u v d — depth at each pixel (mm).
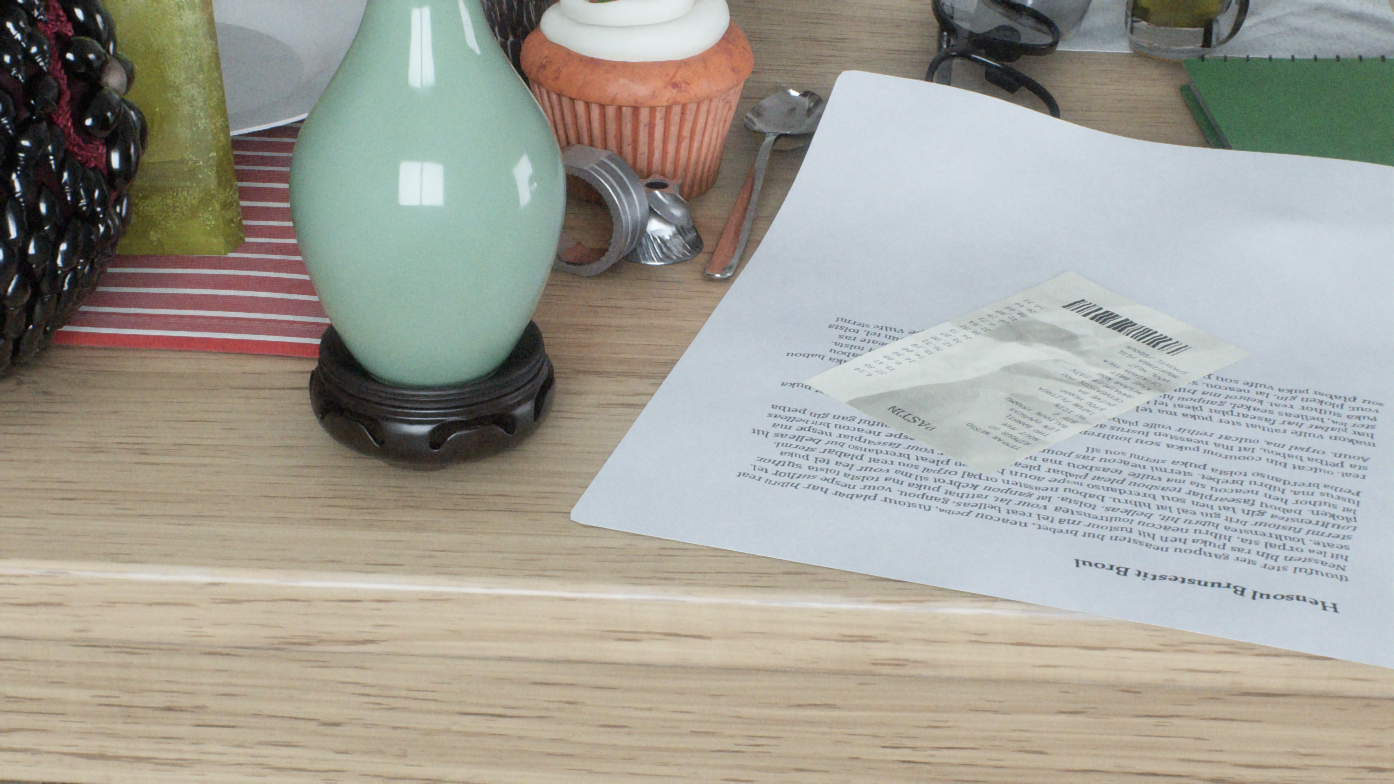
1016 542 732
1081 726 792
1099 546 731
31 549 721
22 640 796
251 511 740
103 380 804
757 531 735
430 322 731
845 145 934
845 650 714
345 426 751
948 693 789
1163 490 758
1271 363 827
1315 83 997
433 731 804
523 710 799
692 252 885
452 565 718
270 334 825
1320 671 710
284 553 721
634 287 865
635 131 901
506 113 723
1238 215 897
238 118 935
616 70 890
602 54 892
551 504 746
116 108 767
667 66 892
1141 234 896
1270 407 802
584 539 731
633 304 855
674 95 891
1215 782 799
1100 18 1085
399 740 806
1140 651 709
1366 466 772
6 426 778
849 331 840
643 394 803
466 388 744
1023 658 712
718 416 791
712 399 800
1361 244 879
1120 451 777
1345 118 968
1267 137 952
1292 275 868
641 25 893
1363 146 946
